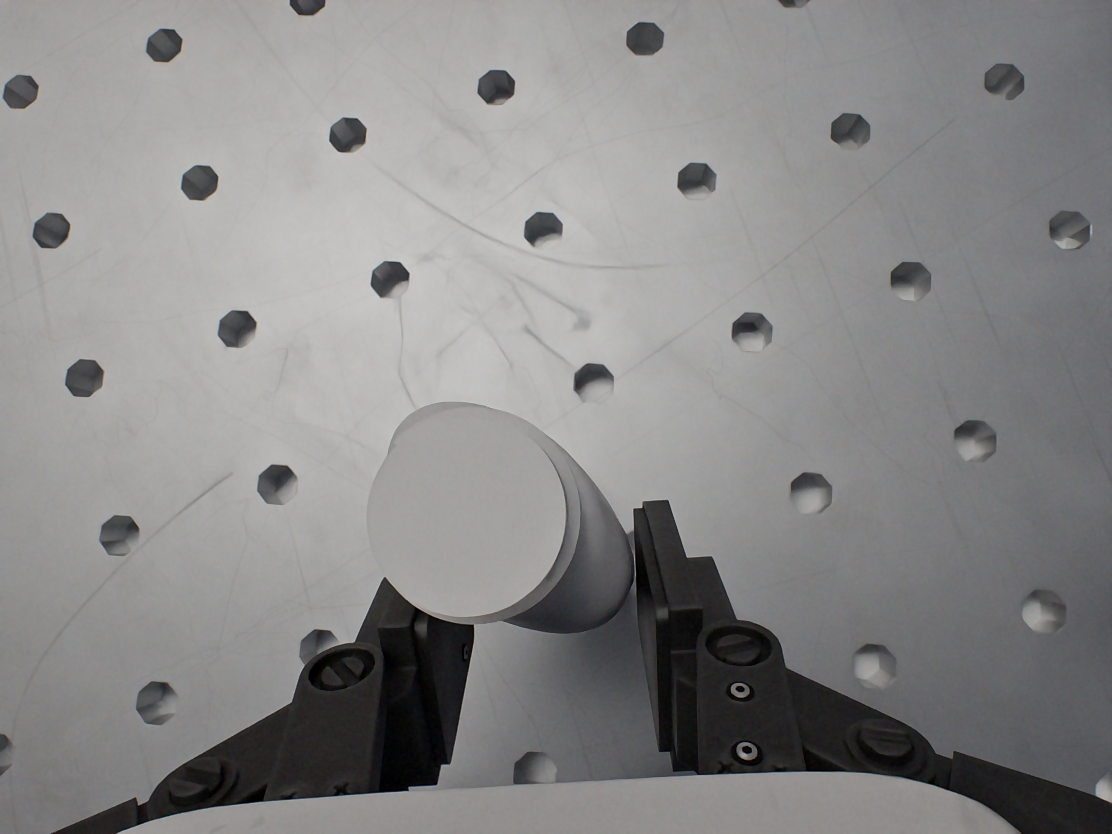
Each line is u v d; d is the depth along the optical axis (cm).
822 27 22.5
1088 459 20.4
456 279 21.9
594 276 21.8
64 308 22.4
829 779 7.1
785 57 22.4
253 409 21.7
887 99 22.1
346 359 21.8
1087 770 19.3
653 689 12.1
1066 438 20.5
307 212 22.5
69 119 23.3
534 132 22.5
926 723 19.6
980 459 20.9
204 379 21.9
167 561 21.2
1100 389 20.6
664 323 21.5
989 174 21.6
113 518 21.6
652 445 21.0
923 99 22.0
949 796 6.8
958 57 22.1
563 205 22.1
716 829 6.5
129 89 23.3
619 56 22.7
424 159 22.5
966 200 21.5
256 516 21.3
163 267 22.4
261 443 21.5
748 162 22.0
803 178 21.9
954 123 21.9
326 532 21.1
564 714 20.1
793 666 20.0
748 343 22.5
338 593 20.8
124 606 21.1
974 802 6.7
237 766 9.3
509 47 22.9
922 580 20.1
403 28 23.1
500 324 21.7
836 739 9.1
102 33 23.6
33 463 21.8
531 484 7.5
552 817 6.7
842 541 20.4
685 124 22.3
